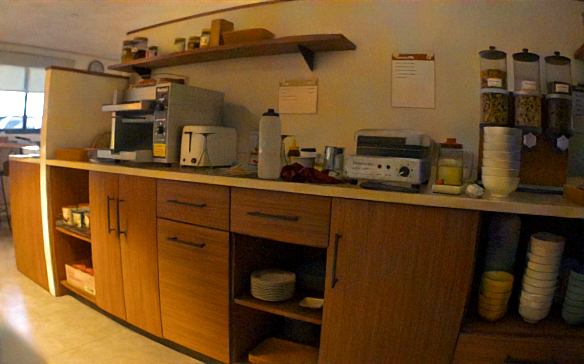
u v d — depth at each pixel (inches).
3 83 140.63
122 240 67.30
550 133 48.23
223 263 56.32
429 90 64.47
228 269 55.98
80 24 131.93
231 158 70.81
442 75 63.28
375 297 45.74
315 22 74.03
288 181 50.12
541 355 35.27
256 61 80.84
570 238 52.35
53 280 81.60
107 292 71.26
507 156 39.98
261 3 79.29
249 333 61.49
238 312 58.16
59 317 71.78
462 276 40.57
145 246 64.25
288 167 54.45
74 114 85.56
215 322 57.91
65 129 83.61
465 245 40.37
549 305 37.84
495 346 38.39
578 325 35.79
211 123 77.07
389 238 44.70
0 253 105.43
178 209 59.91
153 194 62.43
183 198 59.27
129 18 131.23
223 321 57.12
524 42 55.26
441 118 63.97
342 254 47.59
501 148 40.26
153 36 95.37
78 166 71.77
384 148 49.43
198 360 64.07
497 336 38.41
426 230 42.55
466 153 62.20
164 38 93.42
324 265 67.15
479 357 39.33
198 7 123.54
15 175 89.32
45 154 79.10
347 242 47.22
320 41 66.14
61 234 83.38
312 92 75.09
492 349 38.56
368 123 70.42
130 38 99.93
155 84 74.25
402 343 44.15
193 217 58.51
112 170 66.08
